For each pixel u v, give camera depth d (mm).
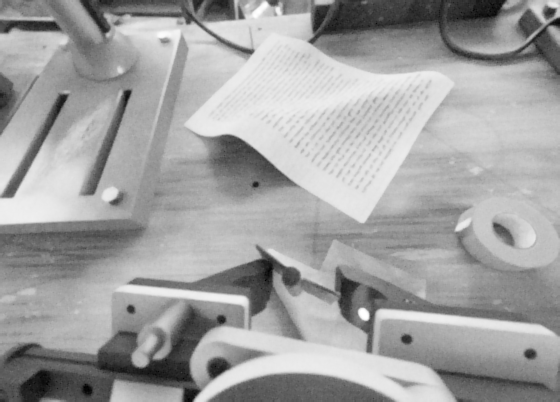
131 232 258
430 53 347
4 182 261
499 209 216
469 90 310
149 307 71
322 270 224
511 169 256
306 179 268
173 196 274
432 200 247
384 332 64
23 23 2204
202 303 69
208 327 70
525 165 256
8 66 416
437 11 361
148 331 58
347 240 236
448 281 212
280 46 366
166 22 2035
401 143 280
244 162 287
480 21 369
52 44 437
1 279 246
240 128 265
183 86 358
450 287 210
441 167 263
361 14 362
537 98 295
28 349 72
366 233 237
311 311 200
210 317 69
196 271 234
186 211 264
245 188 271
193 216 261
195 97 345
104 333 215
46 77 341
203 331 70
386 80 312
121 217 231
